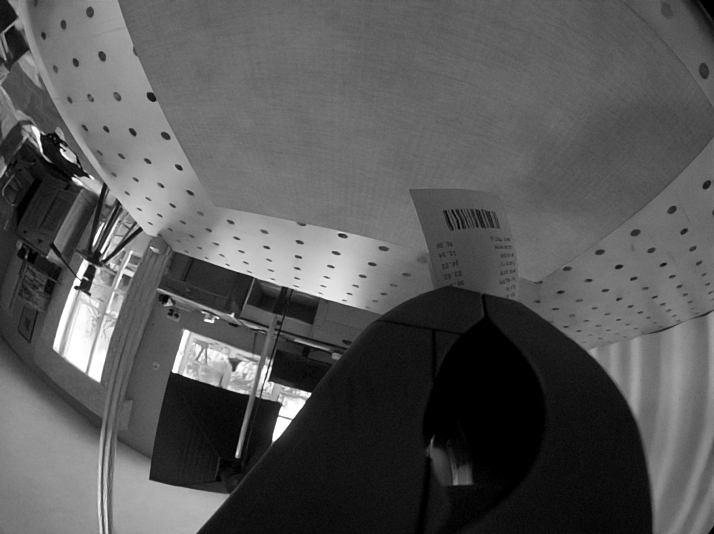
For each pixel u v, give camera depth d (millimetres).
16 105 730
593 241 195
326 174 225
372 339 51
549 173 154
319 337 2160
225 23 104
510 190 184
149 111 179
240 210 312
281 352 2443
